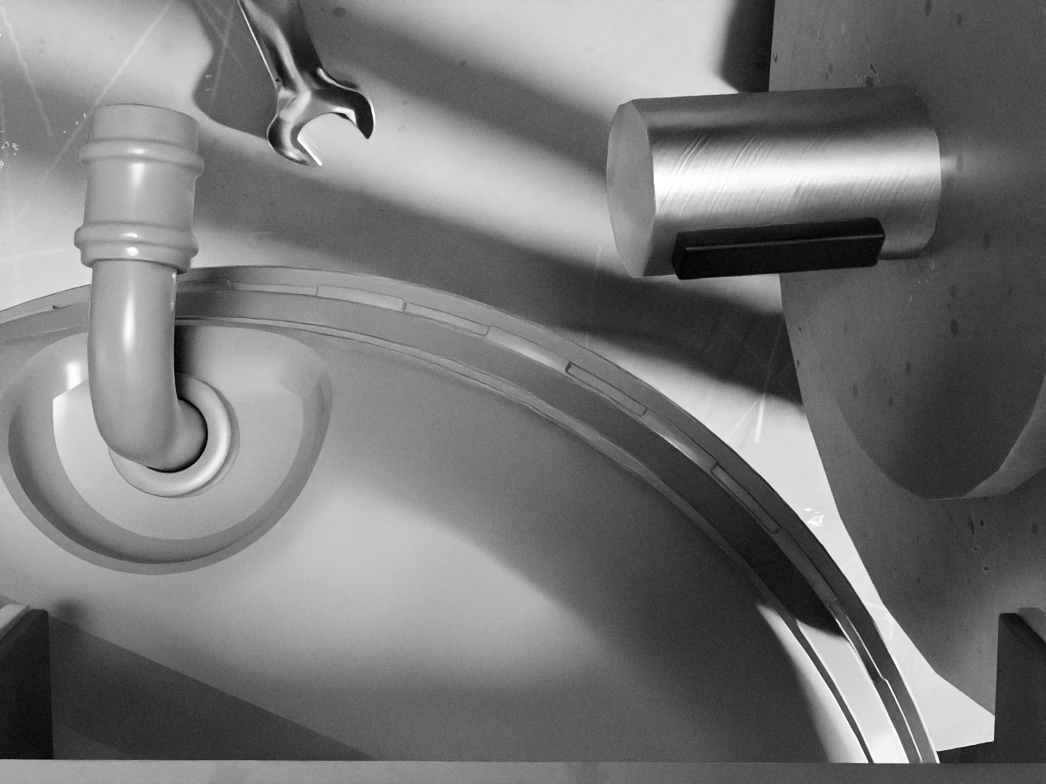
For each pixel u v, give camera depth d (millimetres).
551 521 215
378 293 274
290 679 211
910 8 241
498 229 380
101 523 225
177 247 198
